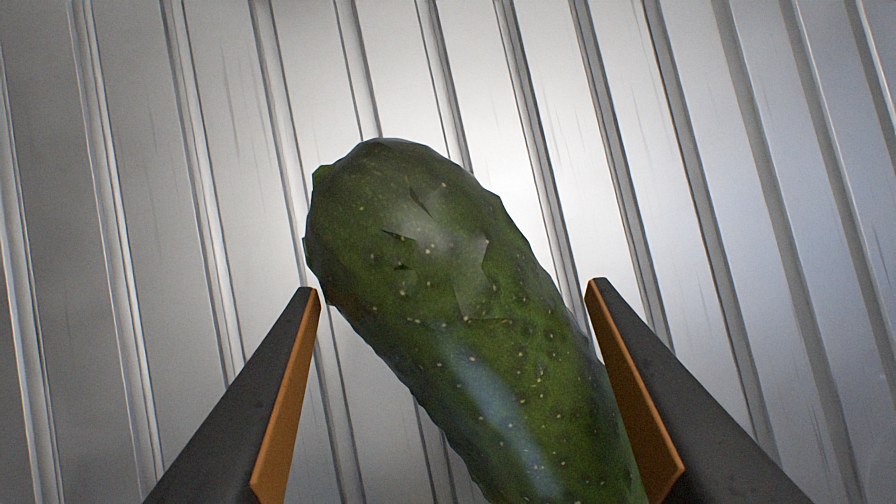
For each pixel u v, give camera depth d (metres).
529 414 0.105
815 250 0.250
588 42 0.256
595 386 0.116
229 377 0.215
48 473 0.205
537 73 0.243
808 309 0.248
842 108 0.261
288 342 0.104
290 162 0.236
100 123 0.226
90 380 0.205
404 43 0.237
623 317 0.108
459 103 0.237
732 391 0.236
